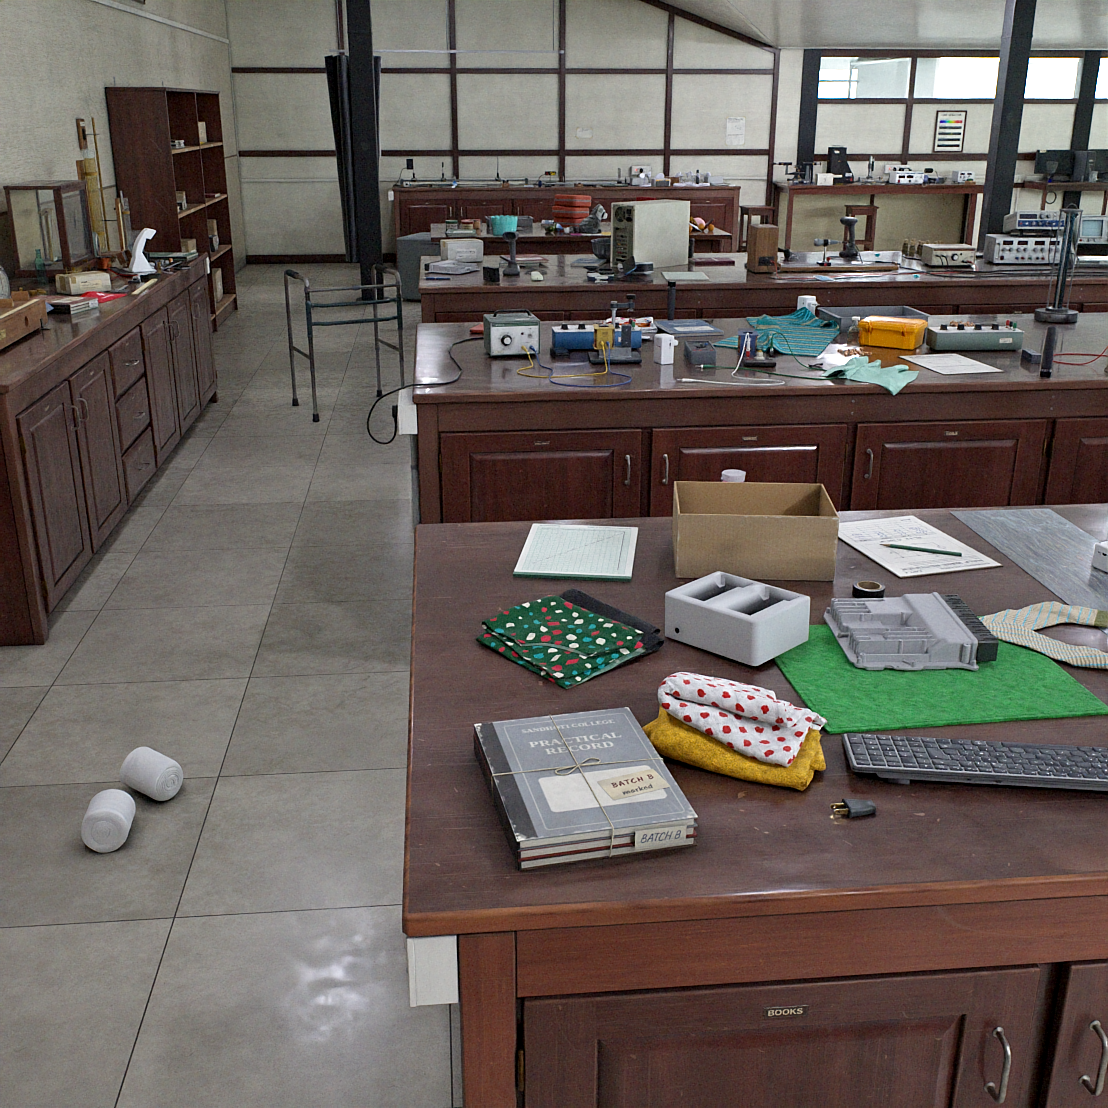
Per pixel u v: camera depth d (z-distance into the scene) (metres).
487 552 2.282
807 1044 1.368
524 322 4.027
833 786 1.497
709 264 6.448
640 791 1.411
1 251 5.960
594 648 1.827
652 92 13.541
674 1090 1.373
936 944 1.342
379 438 6.522
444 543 2.329
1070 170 14.067
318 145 13.398
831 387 3.649
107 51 8.060
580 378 3.742
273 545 4.932
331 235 13.738
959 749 1.553
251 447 6.349
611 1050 1.348
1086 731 1.629
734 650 1.818
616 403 3.621
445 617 1.991
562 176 13.734
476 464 3.629
